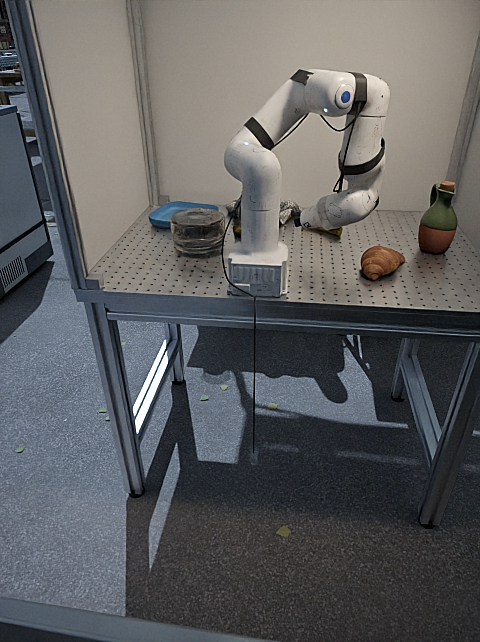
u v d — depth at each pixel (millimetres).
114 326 1104
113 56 1145
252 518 1343
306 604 1141
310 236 1259
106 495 1413
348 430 1634
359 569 1214
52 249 2826
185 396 1792
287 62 1254
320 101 878
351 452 1549
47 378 1890
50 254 2808
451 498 1395
